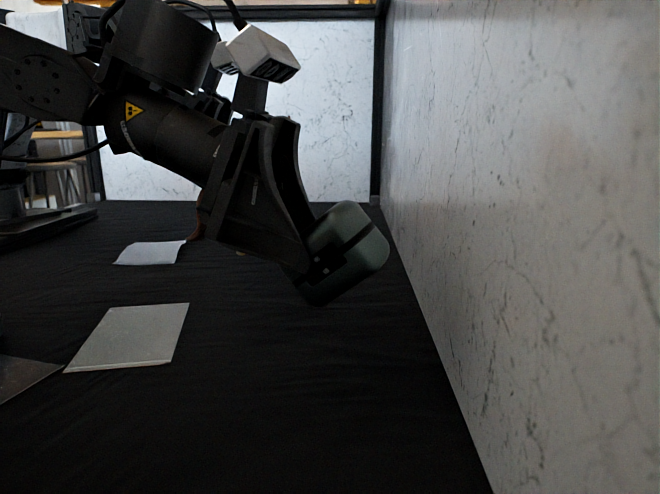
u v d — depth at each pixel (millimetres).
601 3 168
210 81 535
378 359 443
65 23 545
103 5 8413
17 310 559
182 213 1182
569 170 191
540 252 218
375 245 343
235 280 669
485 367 301
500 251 275
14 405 369
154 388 393
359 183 1348
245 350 460
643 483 141
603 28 167
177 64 344
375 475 295
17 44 320
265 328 510
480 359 313
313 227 348
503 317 268
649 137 140
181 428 341
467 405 344
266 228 342
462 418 353
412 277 641
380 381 404
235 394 384
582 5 182
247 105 344
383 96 1234
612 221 159
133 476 294
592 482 170
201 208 346
